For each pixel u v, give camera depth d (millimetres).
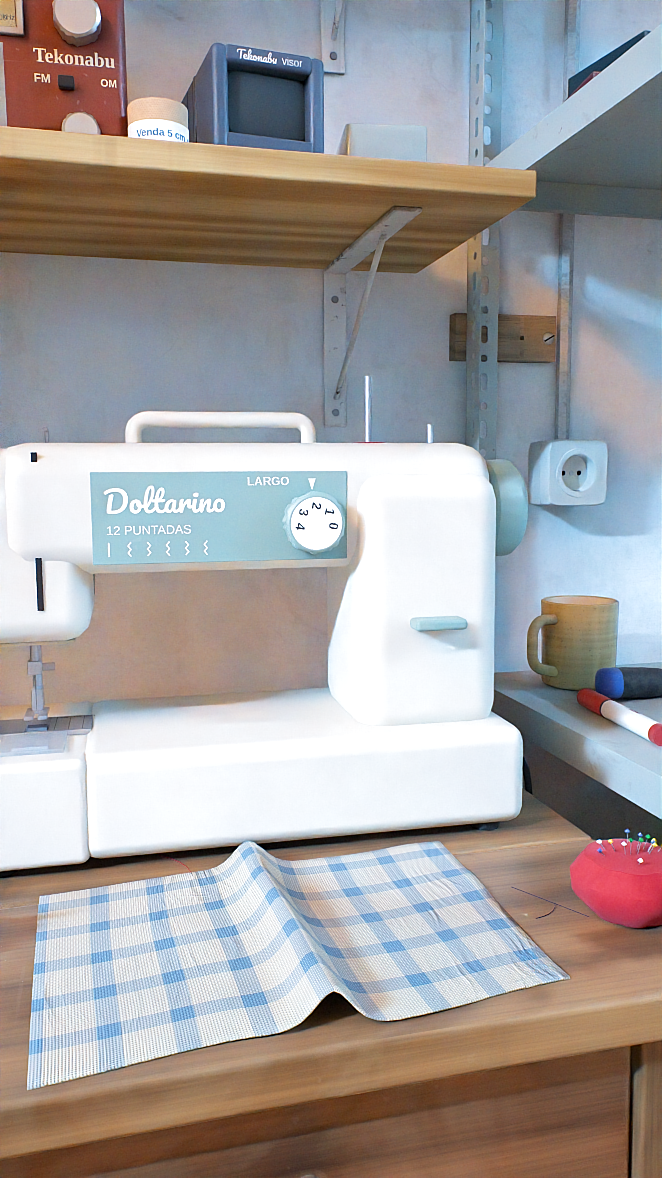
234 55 708
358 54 933
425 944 507
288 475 635
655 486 1071
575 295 1020
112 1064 405
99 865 617
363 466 649
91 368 902
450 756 648
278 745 625
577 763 782
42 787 589
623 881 515
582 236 1015
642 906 508
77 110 711
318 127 737
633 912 510
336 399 957
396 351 976
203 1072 404
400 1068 427
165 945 508
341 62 925
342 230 798
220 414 702
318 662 992
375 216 756
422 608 655
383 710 658
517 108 980
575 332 1025
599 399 1041
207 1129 433
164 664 951
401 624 653
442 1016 441
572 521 1049
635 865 522
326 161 666
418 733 648
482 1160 472
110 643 935
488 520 662
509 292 1001
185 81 895
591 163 918
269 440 953
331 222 773
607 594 1071
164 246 848
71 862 599
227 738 635
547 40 981
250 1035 424
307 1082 416
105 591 928
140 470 616
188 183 669
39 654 675
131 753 607
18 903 564
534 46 978
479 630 668
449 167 689
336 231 801
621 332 1039
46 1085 394
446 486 652
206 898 563
